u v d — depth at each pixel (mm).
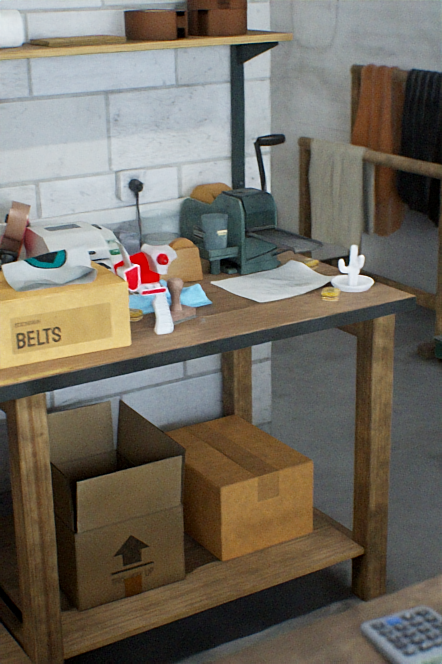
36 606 2581
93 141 3199
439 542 3477
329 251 6494
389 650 1352
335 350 5143
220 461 3142
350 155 5343
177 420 3602
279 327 2694
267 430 3810
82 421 3161
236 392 3576
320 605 3156
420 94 5313
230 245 3136
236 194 3094
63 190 3188
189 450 3214
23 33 3009
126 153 3262
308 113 6426
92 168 3219
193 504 3142
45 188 3158
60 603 2878
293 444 4180
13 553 3121
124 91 3210
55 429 3125
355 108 5766
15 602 2906
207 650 2963
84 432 3170
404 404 4525
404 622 1409
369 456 3021
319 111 6336
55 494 2828
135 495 2816
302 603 3167
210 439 3283
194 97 3331
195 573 3005
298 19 6347
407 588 1508
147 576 2911
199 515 3123
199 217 3253
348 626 1427
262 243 3117
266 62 3430
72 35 3083
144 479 2812
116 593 2877
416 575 3298
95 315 2511
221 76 3361
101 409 3182
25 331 2443
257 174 3520
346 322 2800
